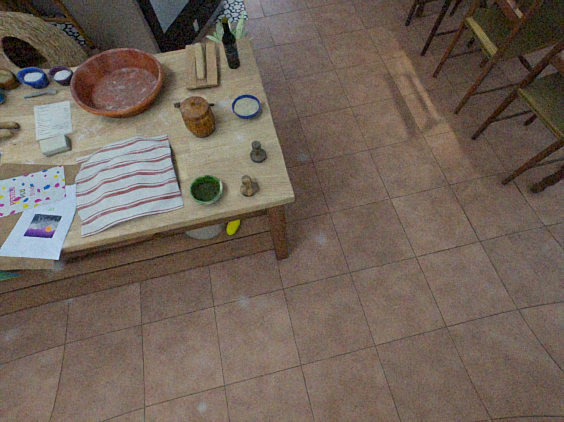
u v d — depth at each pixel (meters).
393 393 1.508
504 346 1.581
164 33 2.152
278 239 1.464
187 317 1.687
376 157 2.079
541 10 1.912
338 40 2.566
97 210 0.996
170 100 1.224
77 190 1.035
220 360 1.594
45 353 1.641
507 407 1.483
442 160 2.051
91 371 1.594
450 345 1.588
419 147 2.100
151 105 1.211
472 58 2.426
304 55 2.505
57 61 2.197
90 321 1.696
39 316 1.718
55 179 1.084
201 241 1.655
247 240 1.648
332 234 1.859
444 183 1.979
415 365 1.555
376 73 2.397
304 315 1.671
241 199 1.032
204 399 1.523
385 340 1.608
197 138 1.143
